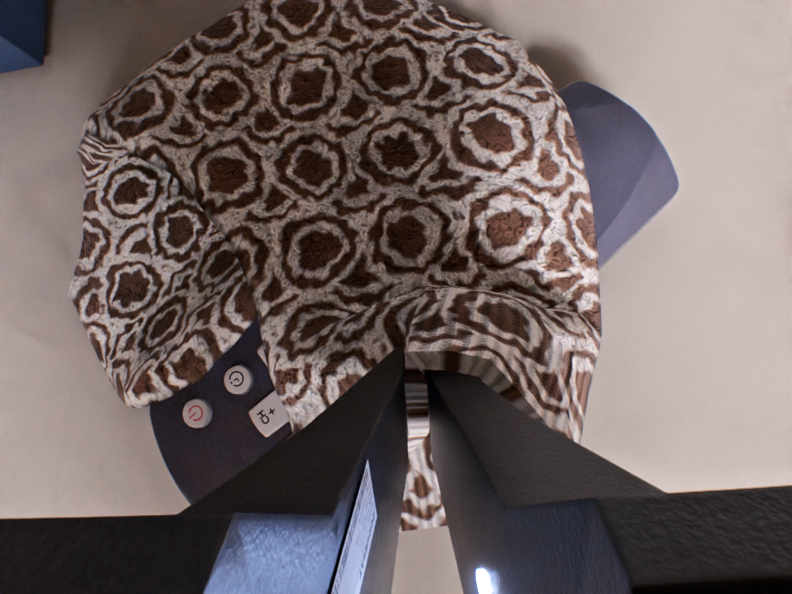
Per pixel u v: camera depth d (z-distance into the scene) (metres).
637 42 0.153
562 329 0.105
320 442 0.066
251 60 0.139
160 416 0.138
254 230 0.129
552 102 0.125
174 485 0.157
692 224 0.146
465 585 0.076
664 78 0.151
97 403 0.163
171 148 0.133
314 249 0.128
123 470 0.160
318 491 0.055
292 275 0.126
